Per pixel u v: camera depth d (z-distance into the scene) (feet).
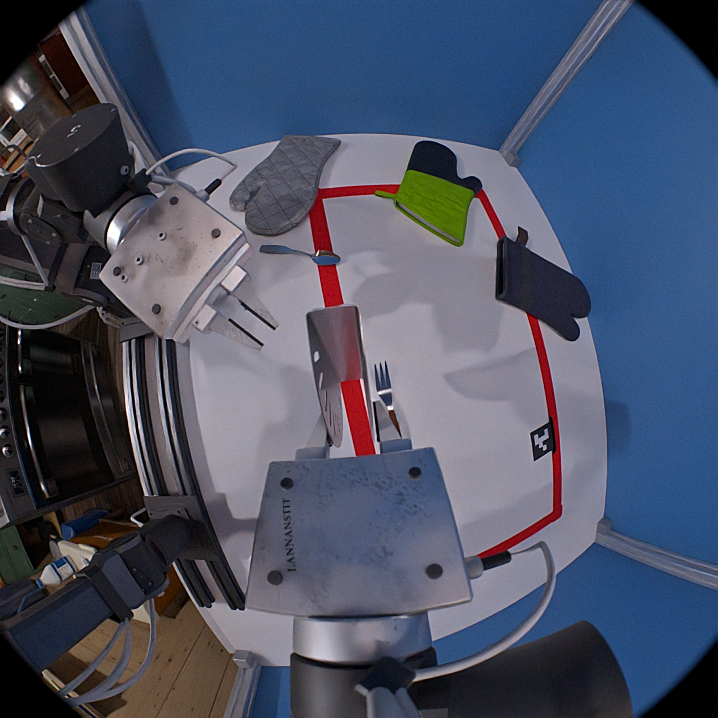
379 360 1.318
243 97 0.977
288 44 0.657
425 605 0.180
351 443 1.239
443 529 0.256
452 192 1.464
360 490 0.320
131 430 1.080
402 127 1.559
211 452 1.137
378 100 1.256
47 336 1.951
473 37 0.606
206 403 1.172
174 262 0.378
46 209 0.180
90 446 2.370
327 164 1.487
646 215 0.768
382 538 0.258
